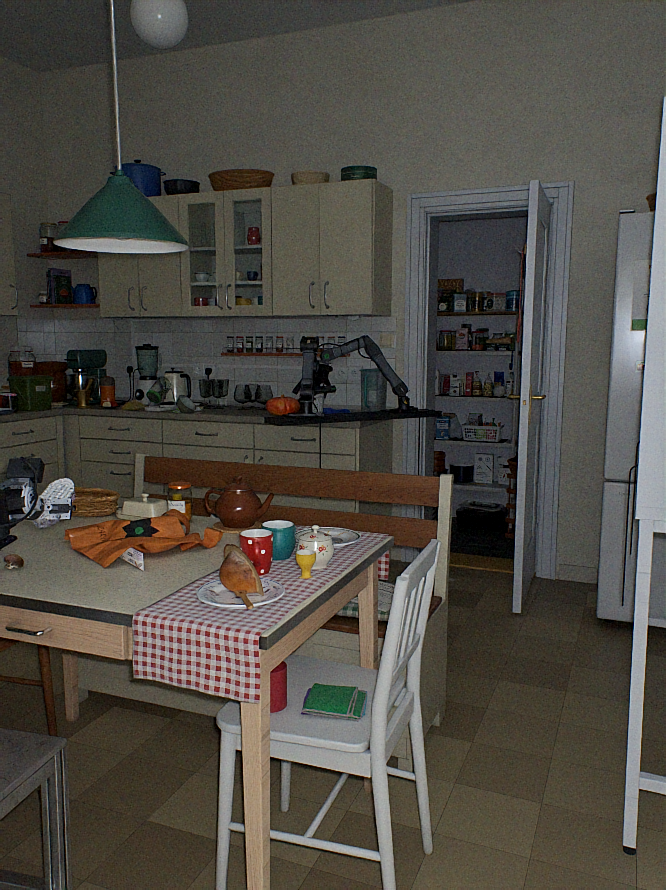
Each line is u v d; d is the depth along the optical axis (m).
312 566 1.766
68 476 4.715
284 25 4.291
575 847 2.009
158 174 4.681
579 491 4.115
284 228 4.200
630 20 3.734
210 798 2.211
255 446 4.182
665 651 3.256
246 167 4.607
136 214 1.809
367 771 1.635
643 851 1.998
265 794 1.551
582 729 2.604
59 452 4.618
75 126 5.034
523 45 3.929
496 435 5.267
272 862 1.945
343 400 4.560
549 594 3.965
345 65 4.293
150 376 4.770
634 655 1.911
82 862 1.951
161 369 5.027
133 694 2.679
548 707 2.755
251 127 4.560
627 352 3.303
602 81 3.813
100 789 2.258
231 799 1.761
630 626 3.533
